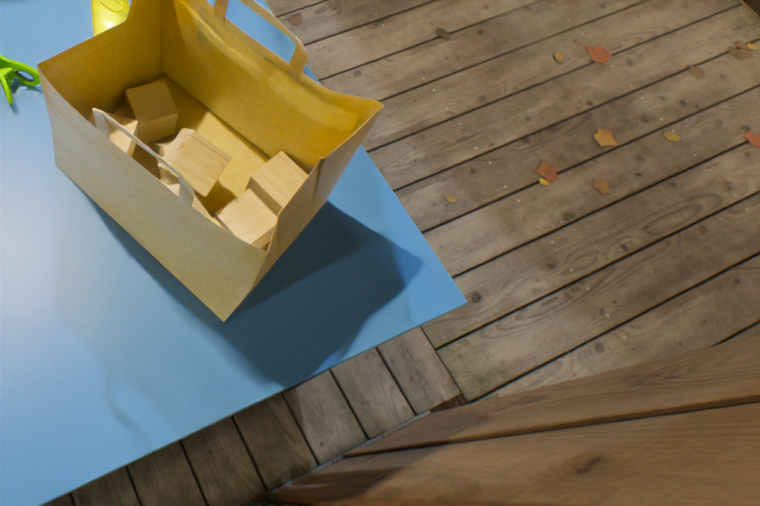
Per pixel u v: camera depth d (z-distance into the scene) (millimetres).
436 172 1839
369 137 1884
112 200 810
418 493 779
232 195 887
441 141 1887
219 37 760
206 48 805
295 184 830
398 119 1919
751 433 469
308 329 802
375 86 1975
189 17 792
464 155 1867
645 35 2109
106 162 707
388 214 882
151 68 946
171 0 808
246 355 785
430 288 833
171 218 689
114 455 727
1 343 782
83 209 871
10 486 708
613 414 676
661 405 619
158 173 901
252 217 805
